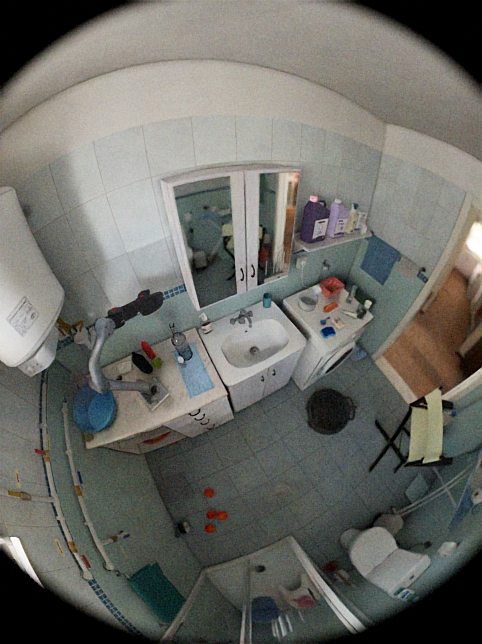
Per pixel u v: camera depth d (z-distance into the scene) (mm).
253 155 719
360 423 1566
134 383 807
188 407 970
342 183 1056
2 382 337
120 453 1077
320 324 1361
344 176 1016
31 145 185
